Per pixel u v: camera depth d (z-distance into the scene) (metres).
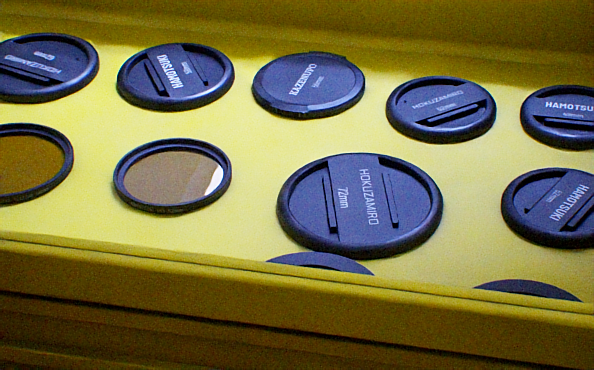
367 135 0.642
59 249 0.446
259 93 0.666
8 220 0.593
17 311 0.469
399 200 0.595
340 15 0.709
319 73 0.680
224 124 0.652
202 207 0.598
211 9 0.724
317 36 0.716
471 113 0.651
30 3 0.747
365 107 0.662
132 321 0.459
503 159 0.623
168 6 0.729
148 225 0.588
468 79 0.681
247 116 0.658
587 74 0.683
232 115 0.659
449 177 0.613
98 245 0.445
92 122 0.656
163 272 0.437
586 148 0.628
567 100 0.652
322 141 0.638
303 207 0.592
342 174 0.606
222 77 0.677
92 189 0.611
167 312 0.449
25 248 0.447
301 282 0.429
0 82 0.684
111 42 0.719
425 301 0.421
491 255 0.566
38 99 0.670
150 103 0.662
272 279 0.431
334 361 0.454
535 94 0.657
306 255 0.546
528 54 0.695
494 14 0.688
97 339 0.474
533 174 0.603
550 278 0.553
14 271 0.452
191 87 0.670
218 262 0.437
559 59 0.692
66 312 0.463
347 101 0.659
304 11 0.712
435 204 0.587
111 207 0.600
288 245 0.575
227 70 0.682
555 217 0.577
